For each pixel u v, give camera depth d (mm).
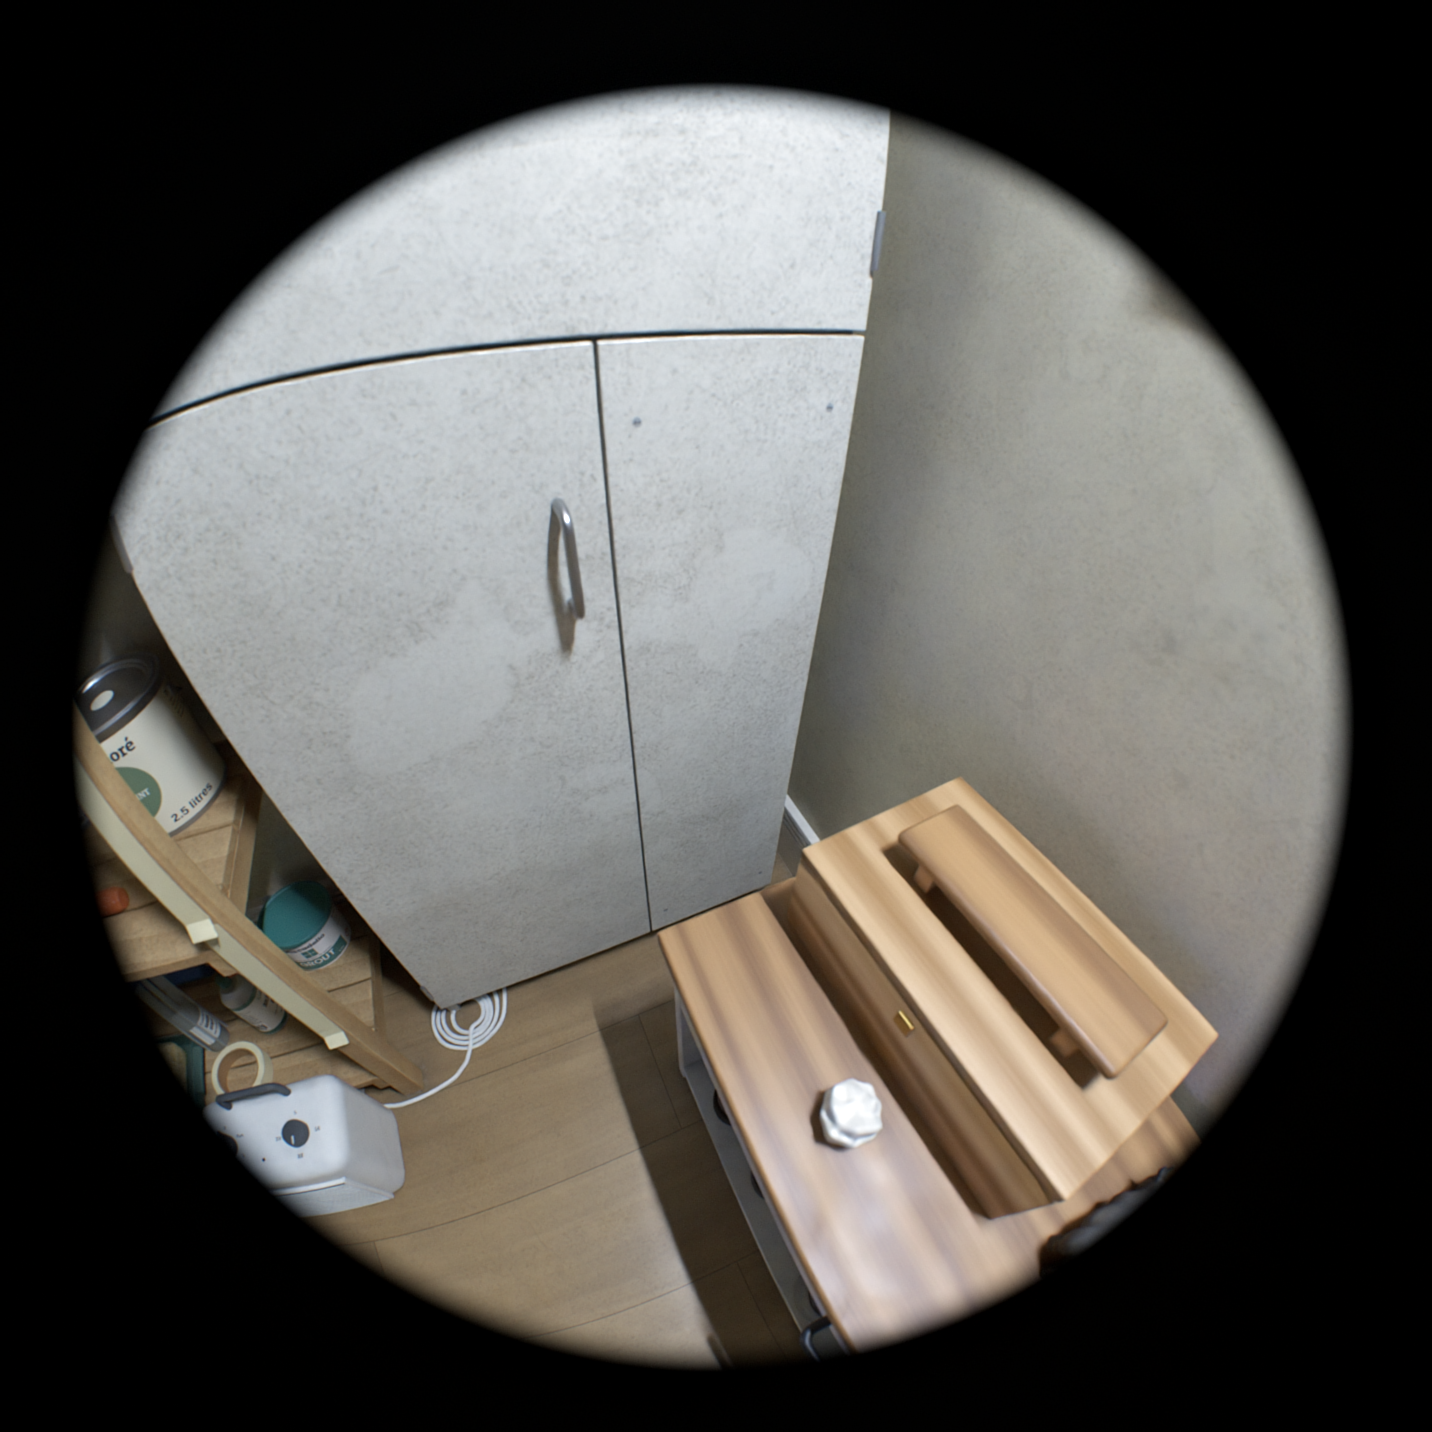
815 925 494
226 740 654
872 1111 392
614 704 593
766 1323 596
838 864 462
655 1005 920
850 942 443
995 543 497
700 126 301
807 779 979
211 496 323
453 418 365
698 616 565
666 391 414
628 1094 816
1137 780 426
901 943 411
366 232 271
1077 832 494
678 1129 782
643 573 508
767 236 367
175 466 299
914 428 544
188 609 357
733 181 334
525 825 653
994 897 399
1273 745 320
